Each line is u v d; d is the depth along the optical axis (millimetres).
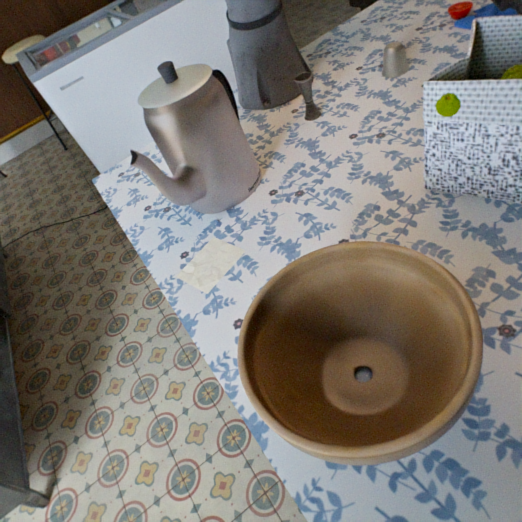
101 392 1615
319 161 932
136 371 1631
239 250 816
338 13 3515
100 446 1458
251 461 1263
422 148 852
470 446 475
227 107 819
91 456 1443
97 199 2658
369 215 771
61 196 2845
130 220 1012
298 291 588
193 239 886
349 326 604
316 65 1268
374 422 505
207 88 775
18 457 1312
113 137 2027
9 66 3296
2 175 3366
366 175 850
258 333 549
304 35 3423
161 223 962
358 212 785
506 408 489
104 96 1912
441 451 480
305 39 3359
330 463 508
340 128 995
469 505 439
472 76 804
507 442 467
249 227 855
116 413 1529
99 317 1907
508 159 636
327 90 1141
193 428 1395
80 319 1938
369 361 571
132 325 1806
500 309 572
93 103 1902
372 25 1337
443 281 495
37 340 1934
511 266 611
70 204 2727
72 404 1620
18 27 3213
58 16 3304
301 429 459
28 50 2124
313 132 1020
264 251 793
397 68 1063
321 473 504
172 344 1665
